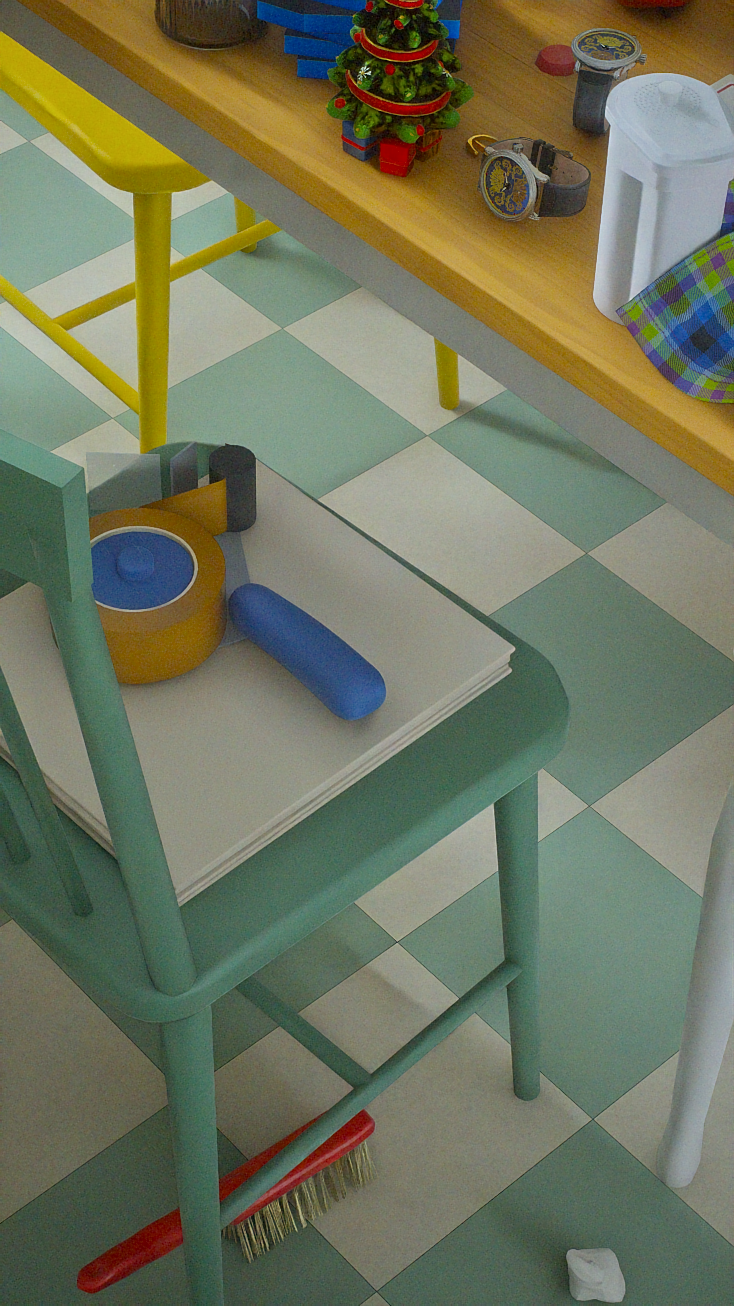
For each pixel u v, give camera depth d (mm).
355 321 2571
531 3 1610
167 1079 1497
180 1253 1790
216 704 1536
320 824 1497
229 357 2524
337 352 2533
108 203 2710
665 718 2178
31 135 2800
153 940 1351
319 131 1500
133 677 1531
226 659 1564
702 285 1301
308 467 2405
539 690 1581
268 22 1587
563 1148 1860
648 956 1991
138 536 1564
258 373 2506
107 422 2447
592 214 1445
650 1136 1869
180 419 2453
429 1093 1892
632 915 2020
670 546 2337
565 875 2049
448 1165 1847
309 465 2408
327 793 1506
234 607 1542
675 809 2103
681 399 1326
